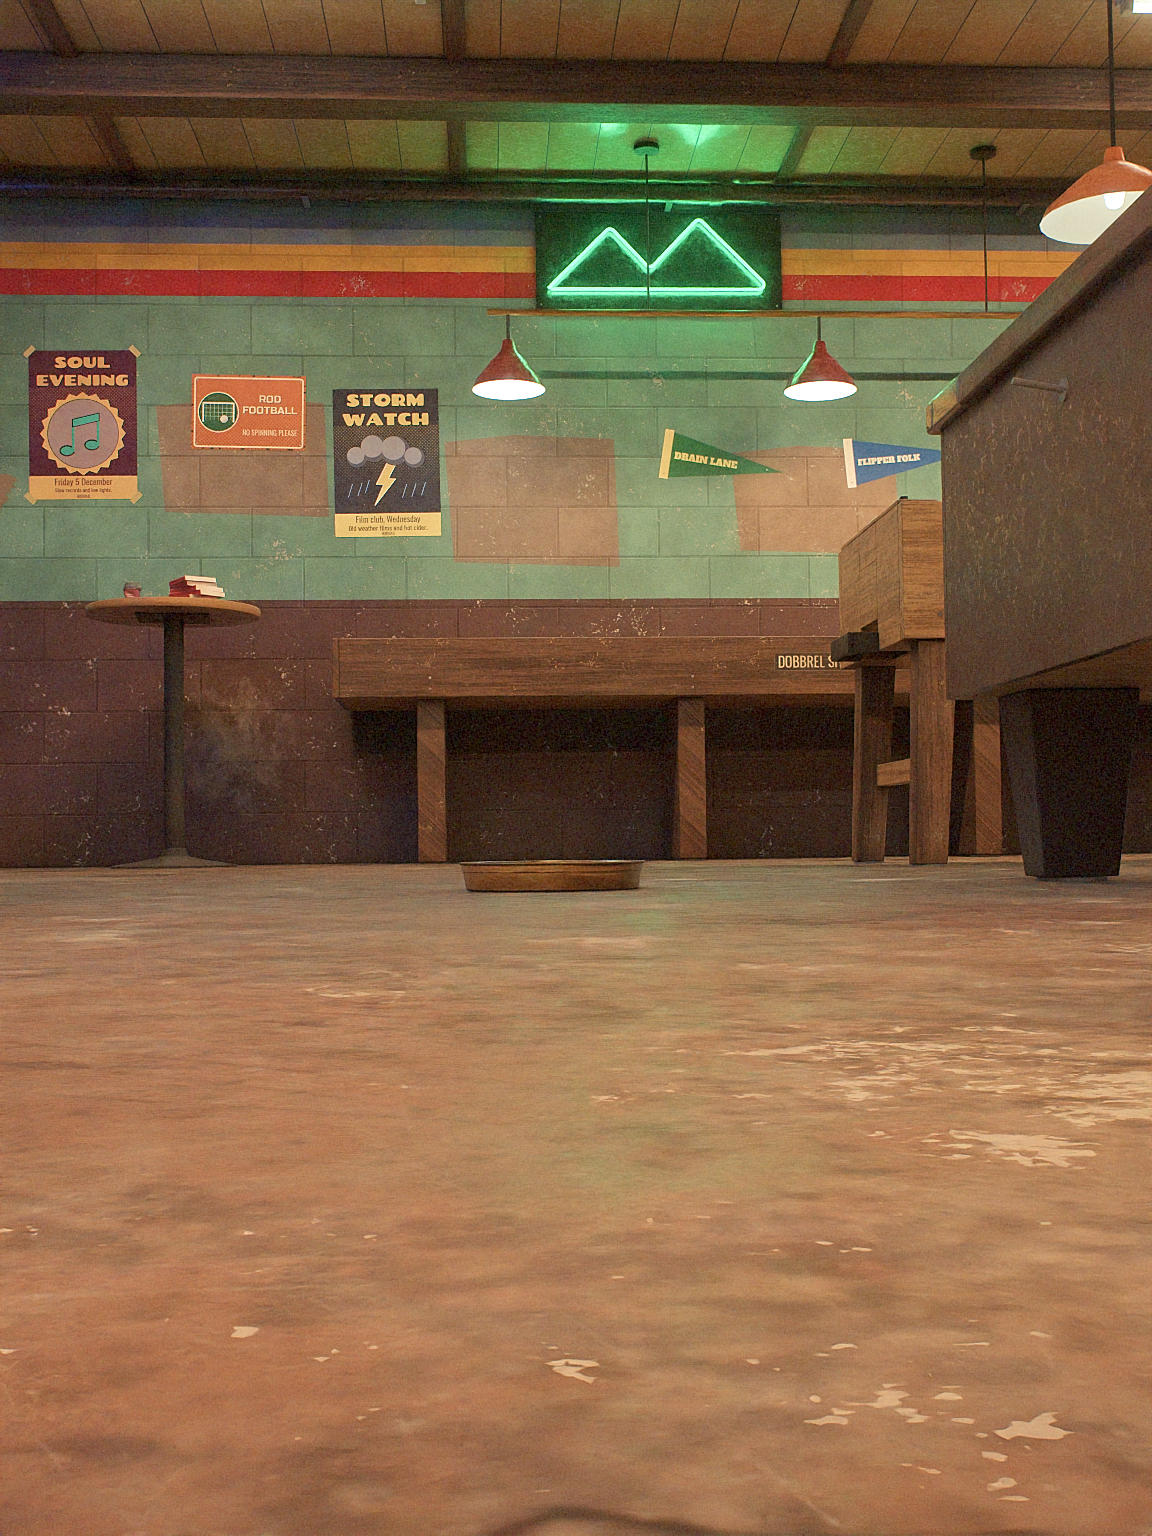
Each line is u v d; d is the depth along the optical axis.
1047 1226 0.307
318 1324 0.250
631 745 6.890
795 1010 0.703
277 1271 0.282
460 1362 0.231
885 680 4.874
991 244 7.066
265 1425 0.207
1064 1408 0.209
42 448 6.792
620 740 6.888
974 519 2.693
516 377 6.424
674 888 2.564
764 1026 0.644
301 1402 0.215
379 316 6.897
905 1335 0.241
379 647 6.175
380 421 6.878
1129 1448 0.195
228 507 6.829
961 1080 0.494
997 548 2.575
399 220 6.918
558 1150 0.389
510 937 1.278
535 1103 0.460
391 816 6.820
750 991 0.794
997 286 7.060
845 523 6.981
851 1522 0.175
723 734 6.915
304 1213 0.326
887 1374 0.223
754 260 6.986
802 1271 0.277
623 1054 0.564
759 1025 0.647
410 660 6.180
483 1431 0.204
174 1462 0.195
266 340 6.865
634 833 6.877
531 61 5.874
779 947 1.118
